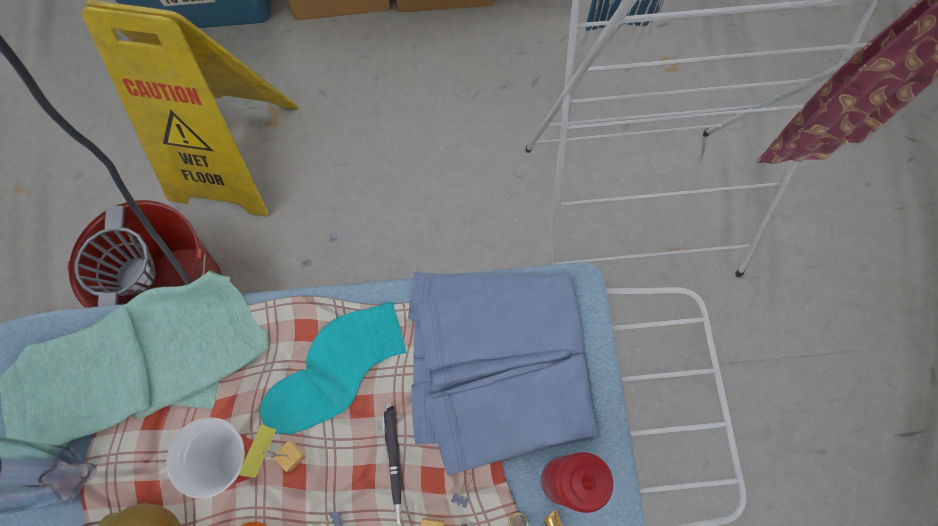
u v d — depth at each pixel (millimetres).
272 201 1835
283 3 2046
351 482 762
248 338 809
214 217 1822
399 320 821
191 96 1463
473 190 1838
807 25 1996
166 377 794
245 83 1724
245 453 689
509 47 1985
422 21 2018
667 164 1855
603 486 590
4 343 820
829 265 1755
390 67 1968
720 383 811
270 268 1773
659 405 1646
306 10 1984
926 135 1873
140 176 1865
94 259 1555
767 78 1939
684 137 1881
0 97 1953
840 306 1720
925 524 1552
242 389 796
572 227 1799
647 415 1639
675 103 1917
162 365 797
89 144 503
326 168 1865
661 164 1855
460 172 1856
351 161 1871
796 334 1698
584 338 812
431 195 1835
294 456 753
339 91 1944
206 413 788
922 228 1785
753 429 1625
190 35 1403
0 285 1768
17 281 1771
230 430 715
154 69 1413
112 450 776
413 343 811
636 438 1622
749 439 1617
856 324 1704
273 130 1906
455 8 2032
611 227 1798
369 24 2017
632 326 836
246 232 1807
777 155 1123
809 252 1768
